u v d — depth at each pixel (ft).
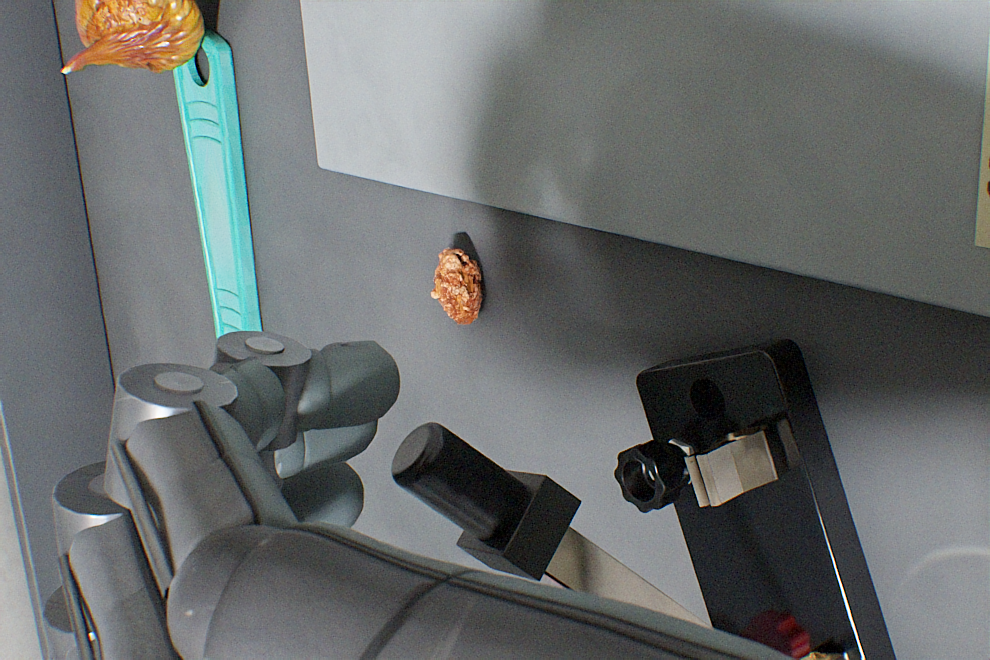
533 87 1.091
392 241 1.372
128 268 1.964
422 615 0.401
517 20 1.084
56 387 2.072
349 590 0.410
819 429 0.971
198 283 1.781
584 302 1.154
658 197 1.011
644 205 1.025
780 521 0.989
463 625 0.397
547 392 1.232
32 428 2.063
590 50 1.026
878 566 0.971
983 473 0.877
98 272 2.066
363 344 0.678
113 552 0.578
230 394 0.567
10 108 1.907
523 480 0.824
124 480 0.522
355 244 1.432
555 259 1.169
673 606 0.897
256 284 1.640
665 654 0.384
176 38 1.481
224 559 0.435
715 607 1.074
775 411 0.963
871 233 0.865
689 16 0.937
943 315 0.868
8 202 1.942
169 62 1.522
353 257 1.443
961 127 0.792
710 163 0.959
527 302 1.218
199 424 0.532
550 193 1.110
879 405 0.930
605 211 1.062
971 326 0.854
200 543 0.456
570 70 1.050
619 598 0.869
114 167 1.901
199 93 1.589
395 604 0.405
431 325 1.357
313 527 0.439
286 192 1.521
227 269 1.660
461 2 1.135
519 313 1.233
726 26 0.913
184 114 1.624
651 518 1.162
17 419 2.042
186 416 0.539
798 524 0.975
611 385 1.156
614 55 1.007
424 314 1.361
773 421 0.967
